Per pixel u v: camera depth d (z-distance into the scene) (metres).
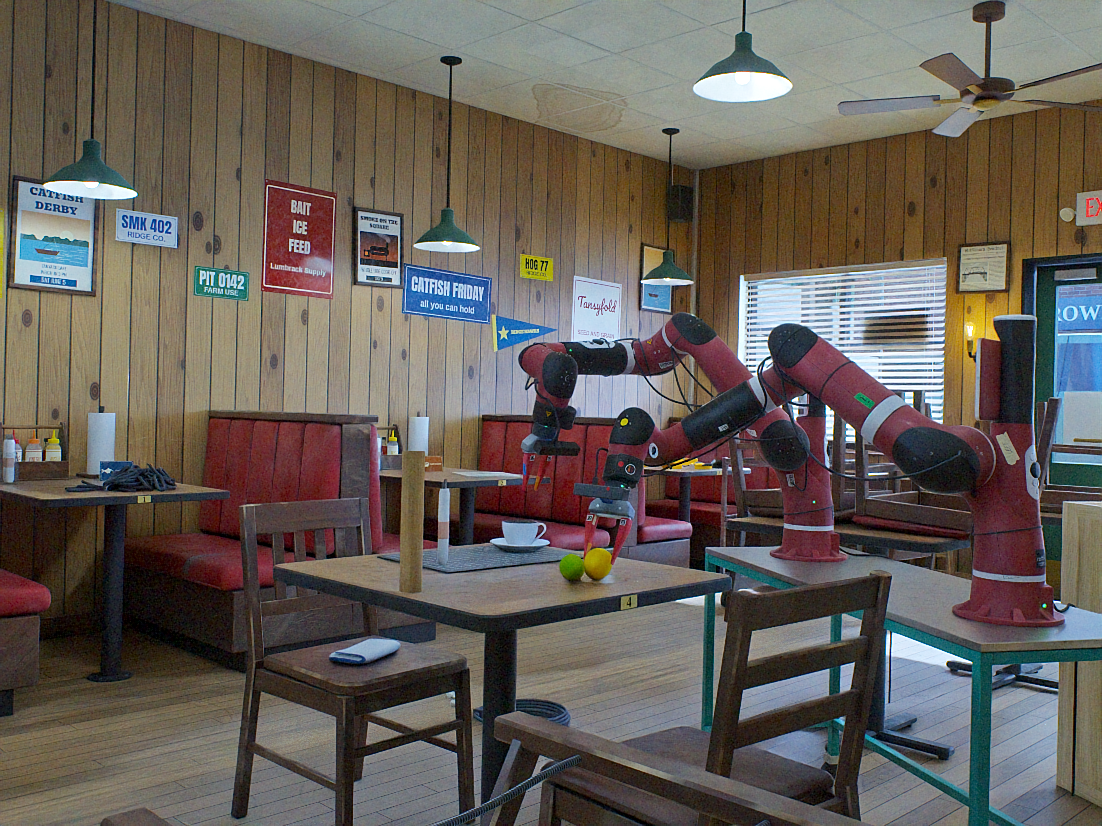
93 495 3.975
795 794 1.904
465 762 2.824
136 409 5.131
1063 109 6.297
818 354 2.179
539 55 5.634
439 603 1.986
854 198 7.262
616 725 3.741
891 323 7.133
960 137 6.740
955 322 6.742
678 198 7.859
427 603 1.991
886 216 7.091
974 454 2.023
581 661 4.671
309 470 4.657
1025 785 3.229
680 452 2.464
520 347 6.936
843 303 7.356
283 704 3.902
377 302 6.125
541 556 2.612
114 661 4.204
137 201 5.118
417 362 6.338
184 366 5.301
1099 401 6.289
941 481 2.005
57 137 4.850
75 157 4.908
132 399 5.117
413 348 6.315
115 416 5.060
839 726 3.142
